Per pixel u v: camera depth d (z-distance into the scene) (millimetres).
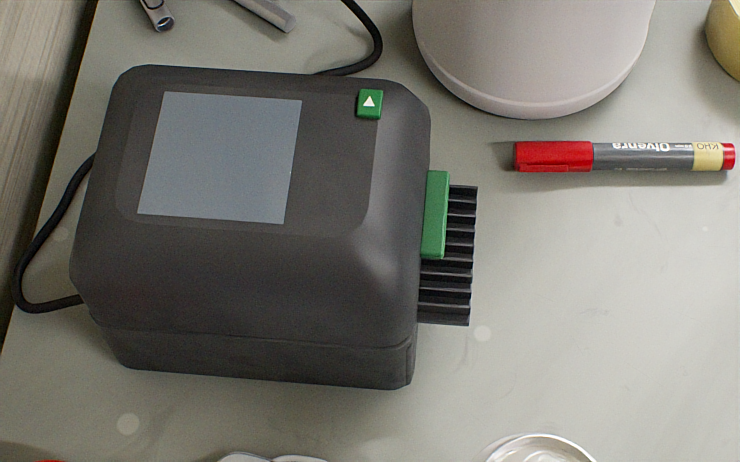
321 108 539
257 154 526
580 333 630
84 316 642
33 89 718
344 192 516
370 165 522
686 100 705
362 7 748
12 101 686
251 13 748
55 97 758
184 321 544
